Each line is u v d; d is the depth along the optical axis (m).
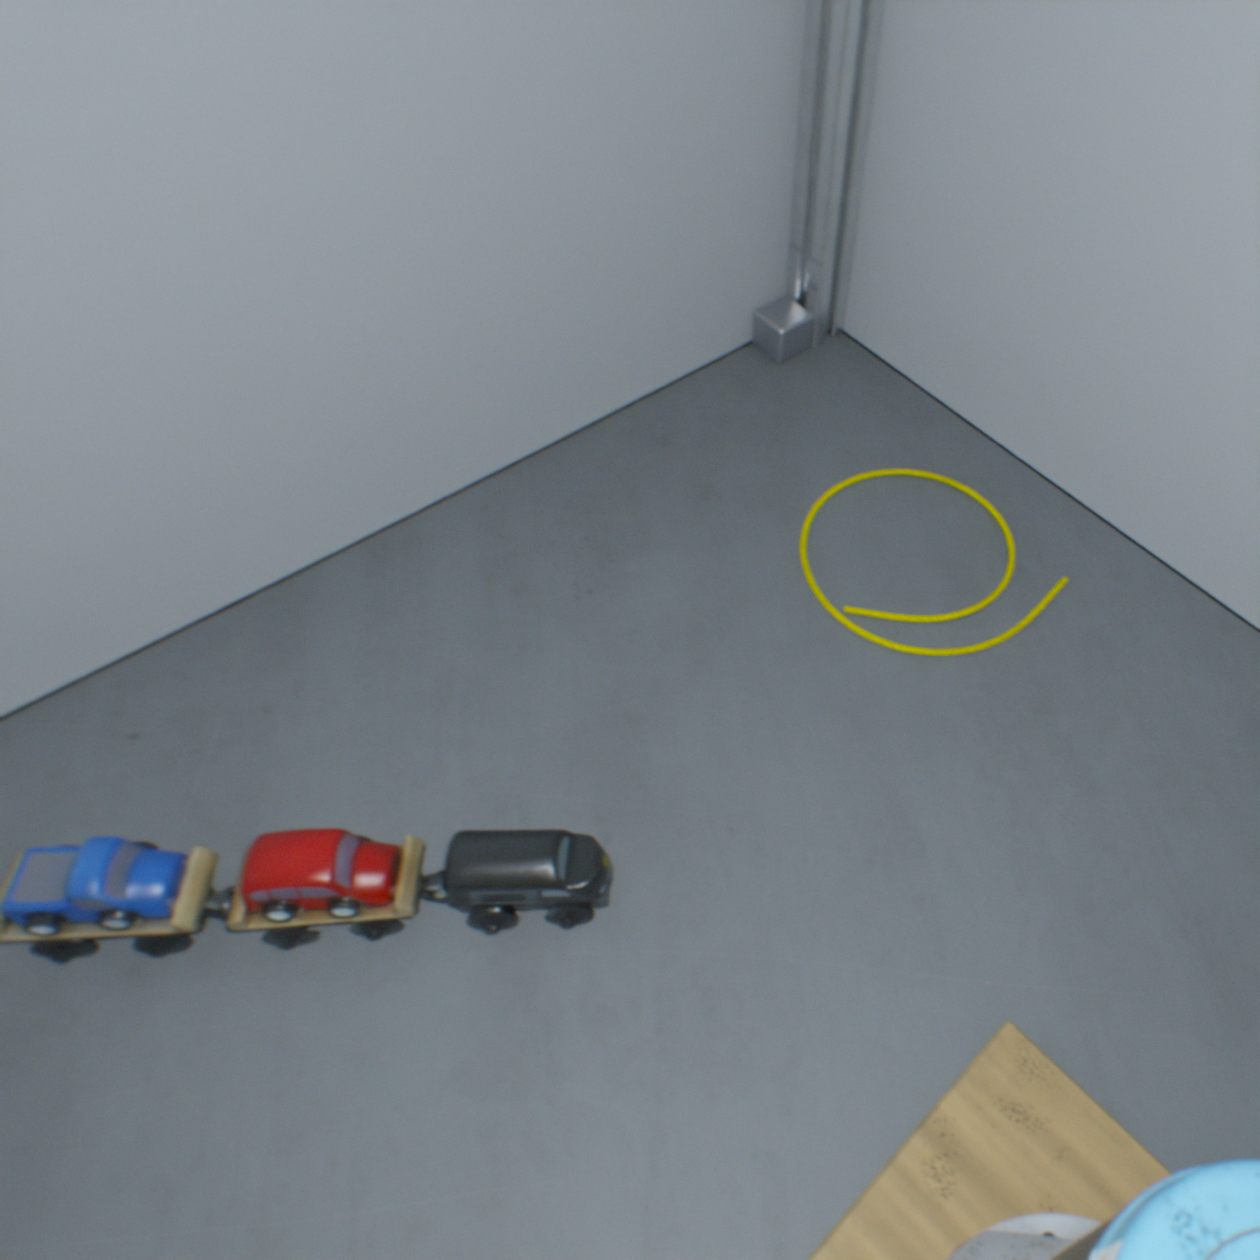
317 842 0.437
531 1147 0.430
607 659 0.567
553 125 0.519
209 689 0.522
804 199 0.670
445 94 0.471
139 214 0.413
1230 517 0.624
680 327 0.672
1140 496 0.660
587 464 0.645
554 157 0.530
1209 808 0.574
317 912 0.445
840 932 0.501
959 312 0.677
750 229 0.666
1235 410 0.584
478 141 0.495
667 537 0.622
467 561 0.589
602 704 0.551
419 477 0.589
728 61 0.575
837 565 0.631
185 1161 0.411
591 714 0.546
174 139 0.406
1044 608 0.638
